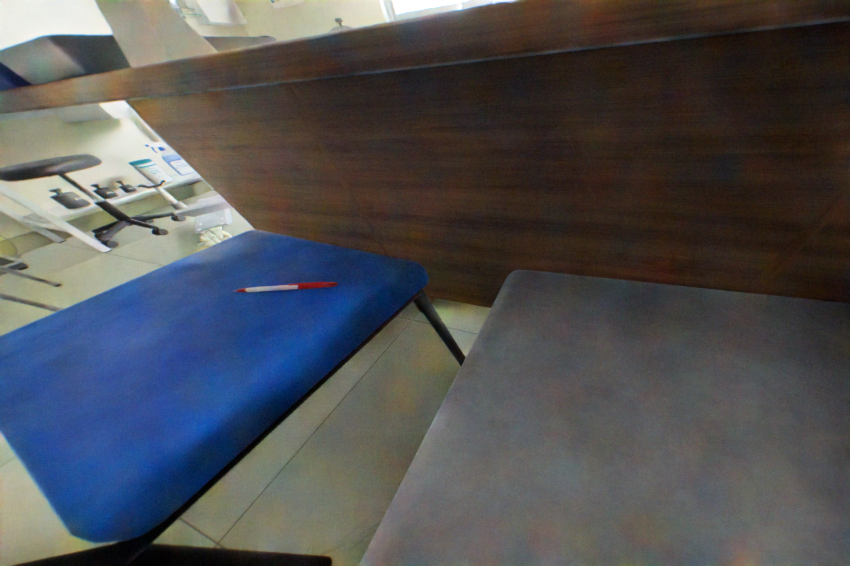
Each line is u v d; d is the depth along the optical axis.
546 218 0.460
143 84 0.253
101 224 1.792
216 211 1.443
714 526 0.170
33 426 0.264
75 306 0.416
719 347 0.267
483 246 0.562
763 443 0.202
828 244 0.356
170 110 0.537
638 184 0.371
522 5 0.136
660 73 0.279
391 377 0.722
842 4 0.108
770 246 0.381
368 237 0.664
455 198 0.487
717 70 0.265
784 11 0.114
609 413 0.228
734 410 0.221
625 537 0.169
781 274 0.408
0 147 1.455
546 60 0.299
